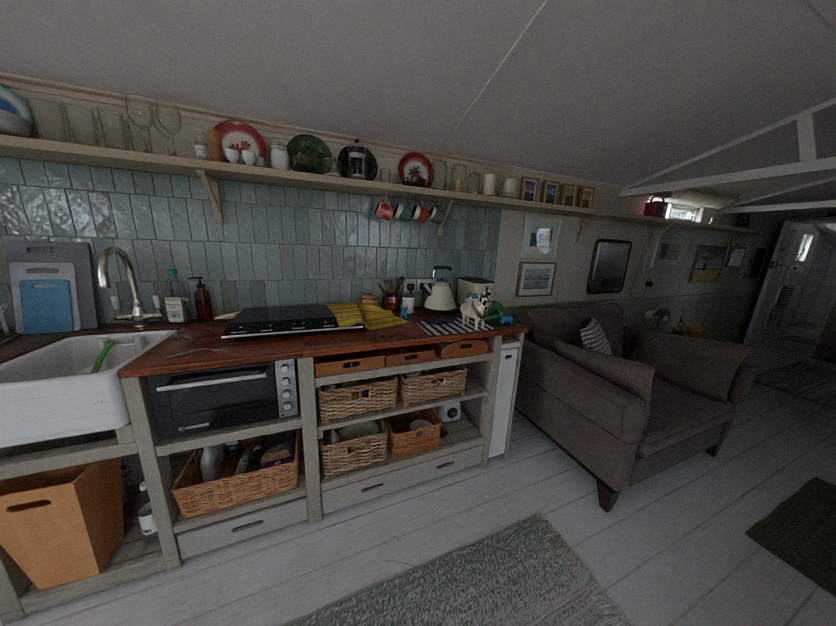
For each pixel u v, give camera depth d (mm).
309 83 1072
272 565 1075
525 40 941
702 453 1777
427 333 1296
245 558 1095
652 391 1703
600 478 1378
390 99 1178
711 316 3449
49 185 1076
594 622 944
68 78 988
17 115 906
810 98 1327
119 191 1153
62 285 1113
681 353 1760
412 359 1254
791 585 1080
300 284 1511
